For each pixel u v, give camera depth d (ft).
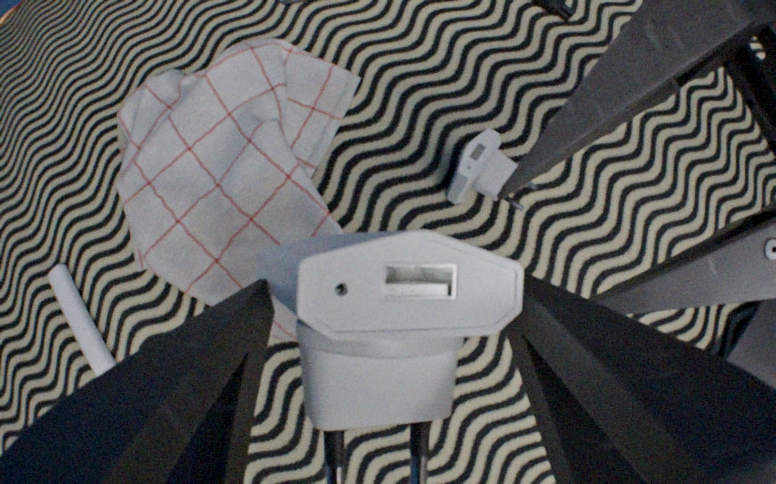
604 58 0.299
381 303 0.247
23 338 1.053
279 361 1.144
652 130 1.339
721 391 0.170
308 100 1.235
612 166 1.305
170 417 0.184
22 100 1.147
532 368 0.296
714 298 0.293
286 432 1.120
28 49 1.172
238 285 1.128
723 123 1.381
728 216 1.330
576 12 1.377
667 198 1.312
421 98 1.275
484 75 1.304
